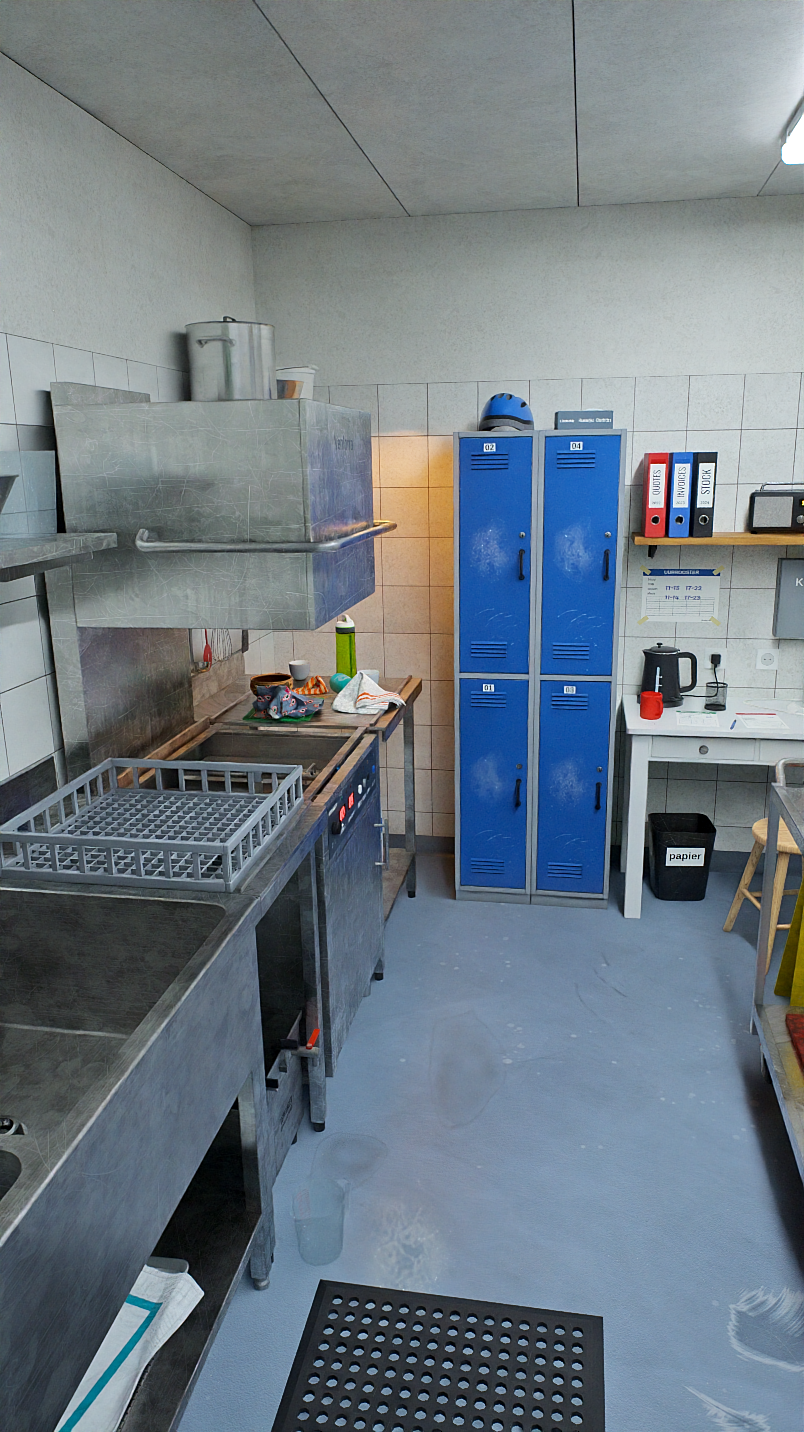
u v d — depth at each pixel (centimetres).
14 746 224.5
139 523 221.6
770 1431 170.8
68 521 224.4
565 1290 200.8
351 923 267.7
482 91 238.1
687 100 246.1
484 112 252.6
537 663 349.2
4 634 219.3
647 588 379.3
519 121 259.7
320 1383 180.1
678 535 346.0
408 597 396.9
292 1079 235.6
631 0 191.6
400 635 401.7
